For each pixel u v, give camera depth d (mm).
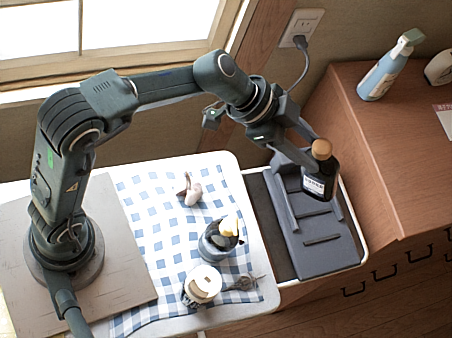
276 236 1041
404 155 1086
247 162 1605
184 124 1262
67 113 490
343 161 1184
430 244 1327
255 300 938
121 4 868
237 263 964
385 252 1168
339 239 1054
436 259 1921
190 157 1045
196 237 968
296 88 1257
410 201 1032
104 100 522
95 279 867
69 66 944
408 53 1003
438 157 1112
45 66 919
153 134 1262
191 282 814
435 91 1213
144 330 861
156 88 576
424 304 1921
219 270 949
